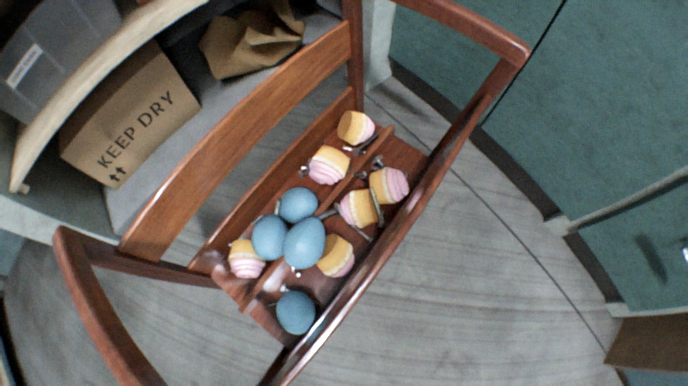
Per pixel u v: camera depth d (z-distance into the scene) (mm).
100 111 317
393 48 543
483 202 555
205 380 410
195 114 524
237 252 365
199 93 548
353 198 398
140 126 418
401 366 437
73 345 384
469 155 596
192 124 516
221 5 665
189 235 519
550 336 442
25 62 130
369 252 363
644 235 268
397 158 486
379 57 564
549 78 304
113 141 379
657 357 228
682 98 121
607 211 348
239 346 443
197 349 434
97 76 219
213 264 401
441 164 252
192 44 624
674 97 133
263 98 297
